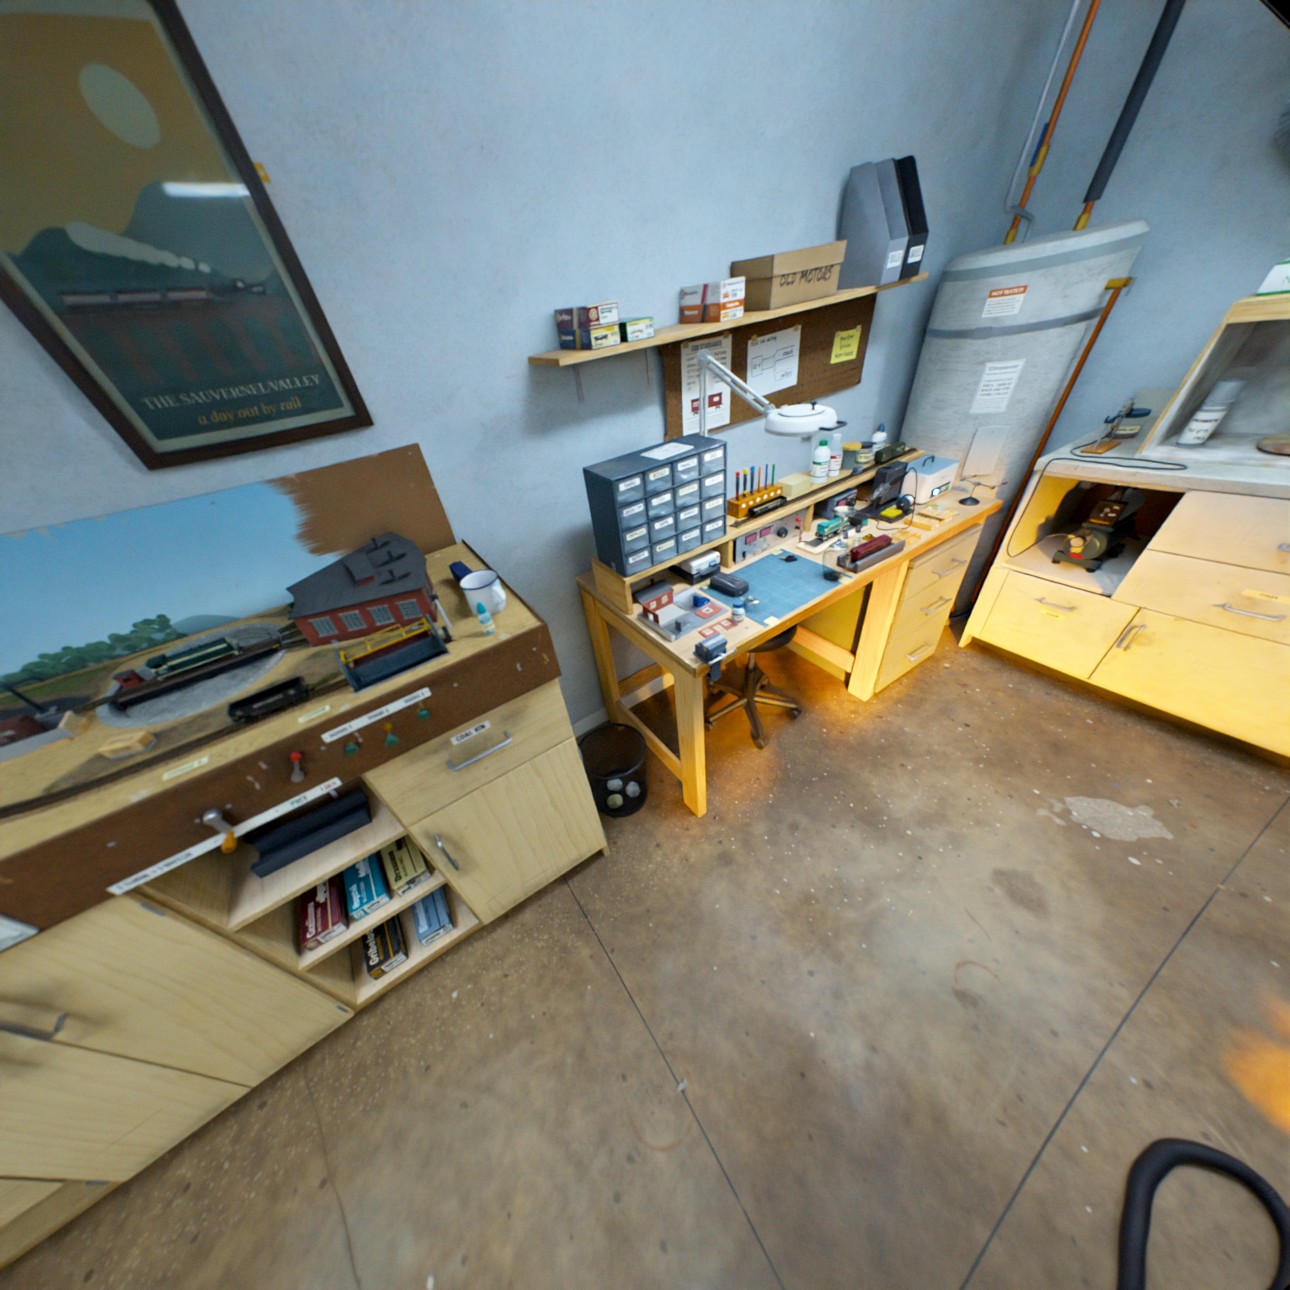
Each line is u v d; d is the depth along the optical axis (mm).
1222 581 1536
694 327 1333
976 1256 984
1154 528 2022
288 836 1114
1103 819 1591
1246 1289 942
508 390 1308
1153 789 1656
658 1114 1162
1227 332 1452
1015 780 1729
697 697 1372
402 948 1384
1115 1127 1092
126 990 914
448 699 965
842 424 1108
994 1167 1060
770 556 1669
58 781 824
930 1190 1043
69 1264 1143
